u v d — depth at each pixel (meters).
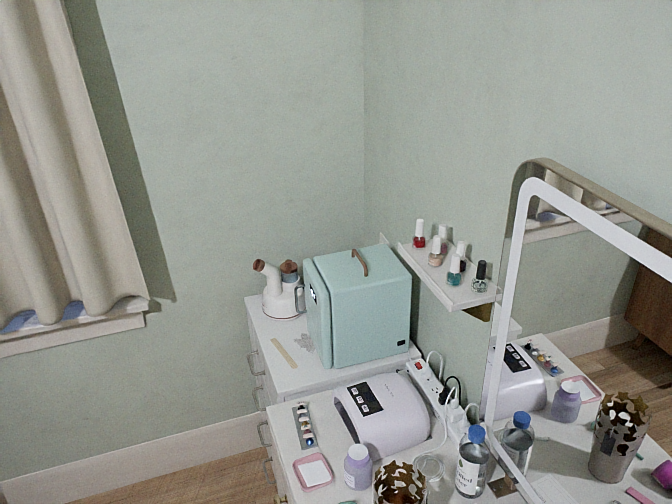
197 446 2.137
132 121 1.505
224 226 1.744
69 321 1.645
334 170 1.775
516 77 0.978
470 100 1.132
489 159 1.107
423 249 1.301
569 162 0.892
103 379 1.870
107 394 1.904
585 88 0.829
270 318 1.733
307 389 1.501
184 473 2.154
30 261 1.431
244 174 1.682
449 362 1.469
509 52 0.983
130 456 2.054
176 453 2.119
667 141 0.714
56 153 1.331
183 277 1.783
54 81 1.317
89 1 1.341
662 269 0.678
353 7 1.550
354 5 1.548
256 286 1.890
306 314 1.623
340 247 1.925
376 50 1.531
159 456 2.098
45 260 1.491
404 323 1.521
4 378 1.749
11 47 1.194
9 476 1.935
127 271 1.606
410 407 1.306
